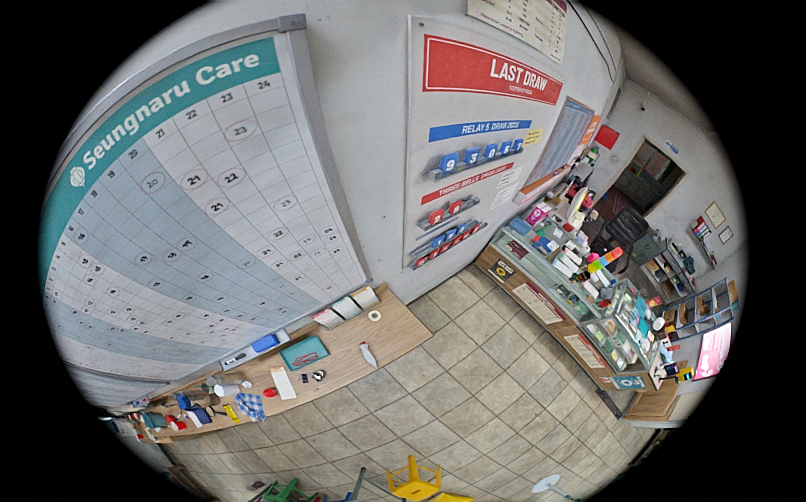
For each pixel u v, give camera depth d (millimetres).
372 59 160
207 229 225
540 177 1088
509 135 483
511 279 1696
